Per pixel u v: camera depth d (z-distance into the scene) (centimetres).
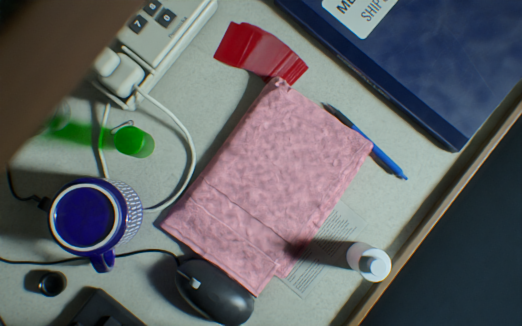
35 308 58.3
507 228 135.2
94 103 60.0
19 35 11.1
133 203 55.2
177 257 58.2
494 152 136.5
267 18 61.1
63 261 58.4
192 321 58.6
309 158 58.5
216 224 57.7
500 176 136.1
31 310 58.3
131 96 56.0
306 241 58.2
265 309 58.8
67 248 51.6
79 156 59.6
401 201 60.0
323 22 59.6
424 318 133.2
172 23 56.6
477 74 59.5
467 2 60.1
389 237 59.7
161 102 60.2
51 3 11.3
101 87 55.8
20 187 59.2
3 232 58.8
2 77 11.6
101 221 51.3
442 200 58.8
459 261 134.4
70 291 58.5
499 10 60.1
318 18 59.6
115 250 58.9
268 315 58.8
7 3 13.0
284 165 58.3
